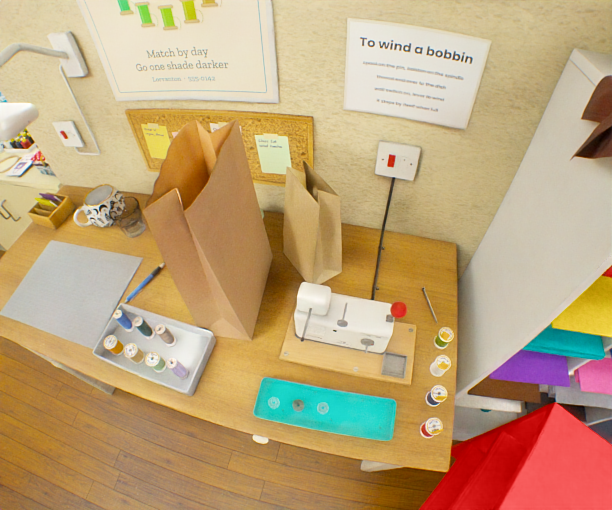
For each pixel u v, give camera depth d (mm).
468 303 828
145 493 1117
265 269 757
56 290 752
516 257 584
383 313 603
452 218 783
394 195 774
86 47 601
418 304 732
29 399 1314
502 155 614
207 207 439
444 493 917
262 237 718
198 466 1197
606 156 303
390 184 752
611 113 310
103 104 725
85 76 663
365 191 786
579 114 396
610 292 489
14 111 407
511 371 656
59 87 699
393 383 628
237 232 564
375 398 596
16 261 817
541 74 465
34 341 669
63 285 762
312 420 585
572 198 408
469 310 809
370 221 861
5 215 1392
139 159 861
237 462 1213
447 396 607
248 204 617
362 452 552
